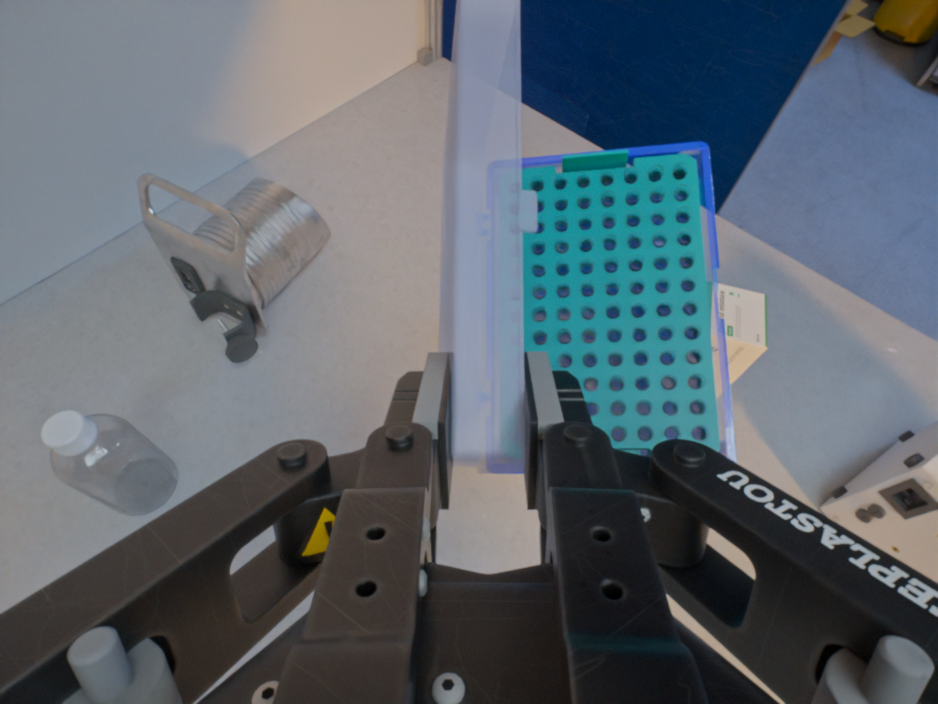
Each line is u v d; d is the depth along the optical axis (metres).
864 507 0.486
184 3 0.559
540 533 0.105
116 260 0.639
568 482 0.088
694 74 1.083
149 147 0.621
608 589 0.064
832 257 1.780
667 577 0.096
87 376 0.562
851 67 2.353
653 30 1.081
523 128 0.804
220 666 0.084
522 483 0.533
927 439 0.494
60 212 0.588
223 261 0.502
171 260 0.545
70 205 0.592
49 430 0.393
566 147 0.789
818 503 0.541
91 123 0.559
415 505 0.076
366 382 0.578
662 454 0.095
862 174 1.999
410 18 0.807
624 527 0.072
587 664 0.052
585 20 1.160
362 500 0.077
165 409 0.549
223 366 0.578
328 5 0.688
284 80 0.705
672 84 1.125
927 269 1.779
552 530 0.075
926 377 0.625
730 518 0.081
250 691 0.059
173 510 0.084
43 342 0.579
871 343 0.644
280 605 0.092
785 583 0.075
